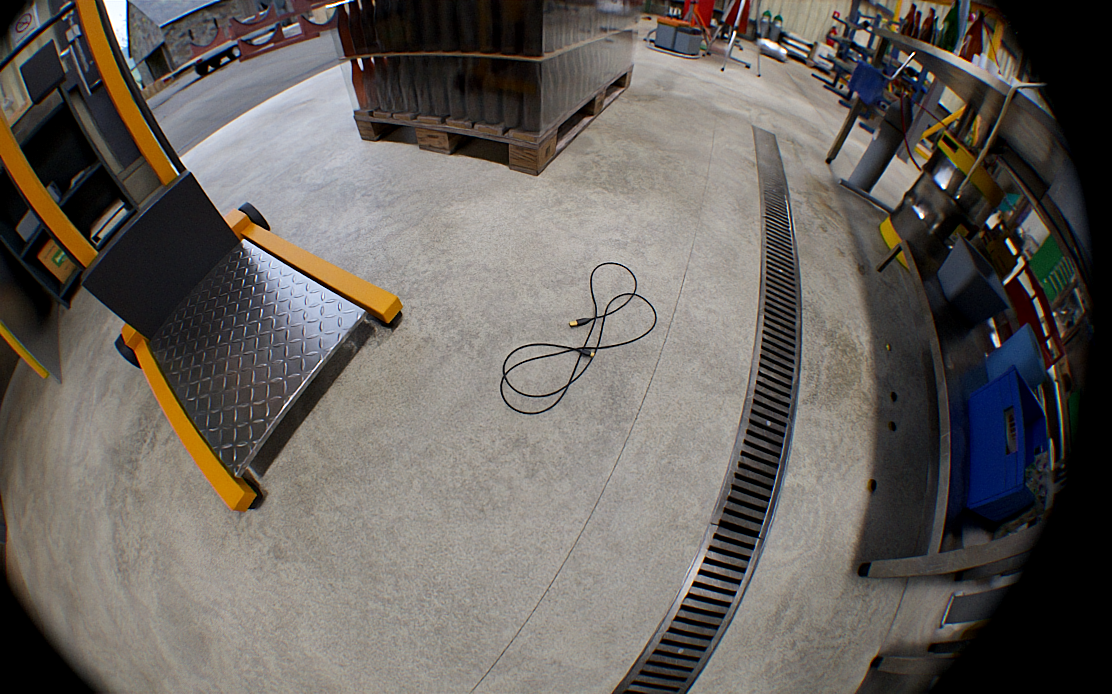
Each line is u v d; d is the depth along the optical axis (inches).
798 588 13.14
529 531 18.36
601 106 49.74
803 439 20.11
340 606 14.68
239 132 60.62
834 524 15.43
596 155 42.38
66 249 14.01
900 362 22.62
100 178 35.06
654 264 30.78
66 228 11.73
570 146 43.81
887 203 41.43
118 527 13.67
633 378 24.29
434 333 26.97
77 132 24.38
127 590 9.71
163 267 21.63
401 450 21.54
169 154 21.90
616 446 21.42
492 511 19.18
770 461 19.62
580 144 44.20
